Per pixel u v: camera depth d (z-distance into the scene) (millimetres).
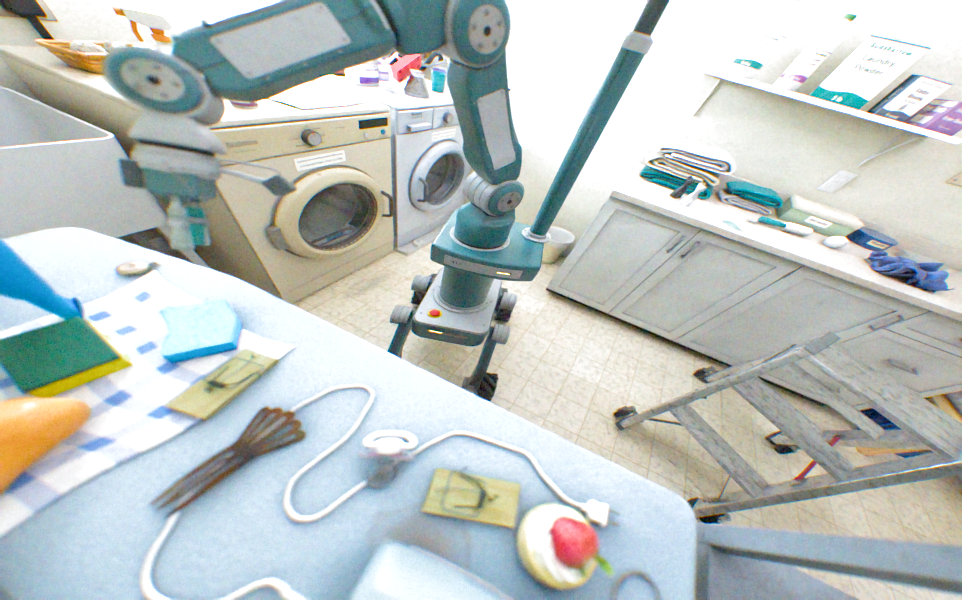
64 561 255
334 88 1208
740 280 1296
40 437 279
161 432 331
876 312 1167
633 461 1236
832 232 1331
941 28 989
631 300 1612
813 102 1091
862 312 1188
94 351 353
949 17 970
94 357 348
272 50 318
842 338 1289
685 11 1186
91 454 306
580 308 1876
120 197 861
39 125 912
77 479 291
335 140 1077
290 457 341
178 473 311
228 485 313
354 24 337
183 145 318
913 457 808
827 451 902
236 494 309
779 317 1345
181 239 349
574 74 1472
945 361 1193
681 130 1458
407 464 361
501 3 384
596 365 1567
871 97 1057
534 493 366
